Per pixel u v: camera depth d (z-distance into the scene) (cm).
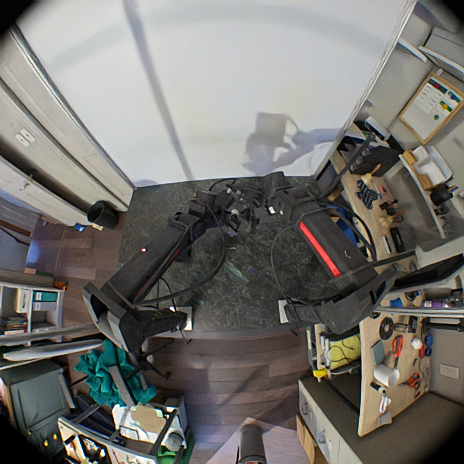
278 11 16.2
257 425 69.7
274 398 81.9
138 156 56.1
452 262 24.4
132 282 18.0
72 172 81.7
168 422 48.5
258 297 55.1
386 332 43.7
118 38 16.3
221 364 95.7
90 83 23.6
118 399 42.1
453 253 35.2
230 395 83.7
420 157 46.6
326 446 30.8
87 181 94.2
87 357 51.1
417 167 49.1
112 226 137.5
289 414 73.7
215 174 74.7
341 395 50.0
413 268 54.6
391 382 28.3
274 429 66.9
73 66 16.9
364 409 29.0
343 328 16.7
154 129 46.0
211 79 33.2
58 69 15.0
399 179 68.3
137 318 18.1
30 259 116.9
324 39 20.9
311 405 60.6
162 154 57.9
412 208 61.2
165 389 82.4
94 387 40.6
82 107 28.9
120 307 14.4
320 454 35.7
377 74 24.8
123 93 30.7
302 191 29.7
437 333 34.6
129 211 69.6
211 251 62.2
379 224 66.0
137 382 51.6
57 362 71.3
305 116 45.8
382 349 40.0
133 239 63.5
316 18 16.3
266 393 84.3
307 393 69.9
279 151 62.7
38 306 71.3
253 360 97.4
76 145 65.3
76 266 121.3
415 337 39.8
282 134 54.0
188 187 75.4
